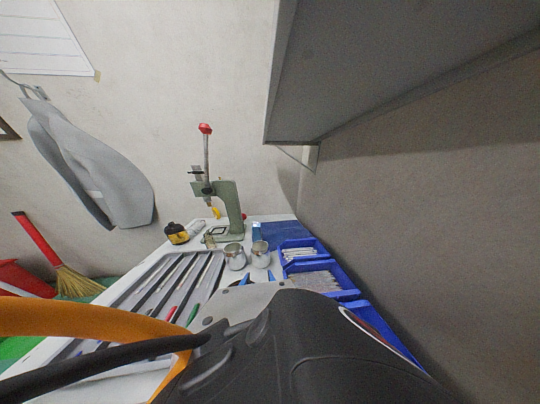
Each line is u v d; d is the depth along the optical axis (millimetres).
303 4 81
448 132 152
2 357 589
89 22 380
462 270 149
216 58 447
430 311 181
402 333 222
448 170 154
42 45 392
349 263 350
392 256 230
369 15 87
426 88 159
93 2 363
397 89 173
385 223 239
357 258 318
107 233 797
